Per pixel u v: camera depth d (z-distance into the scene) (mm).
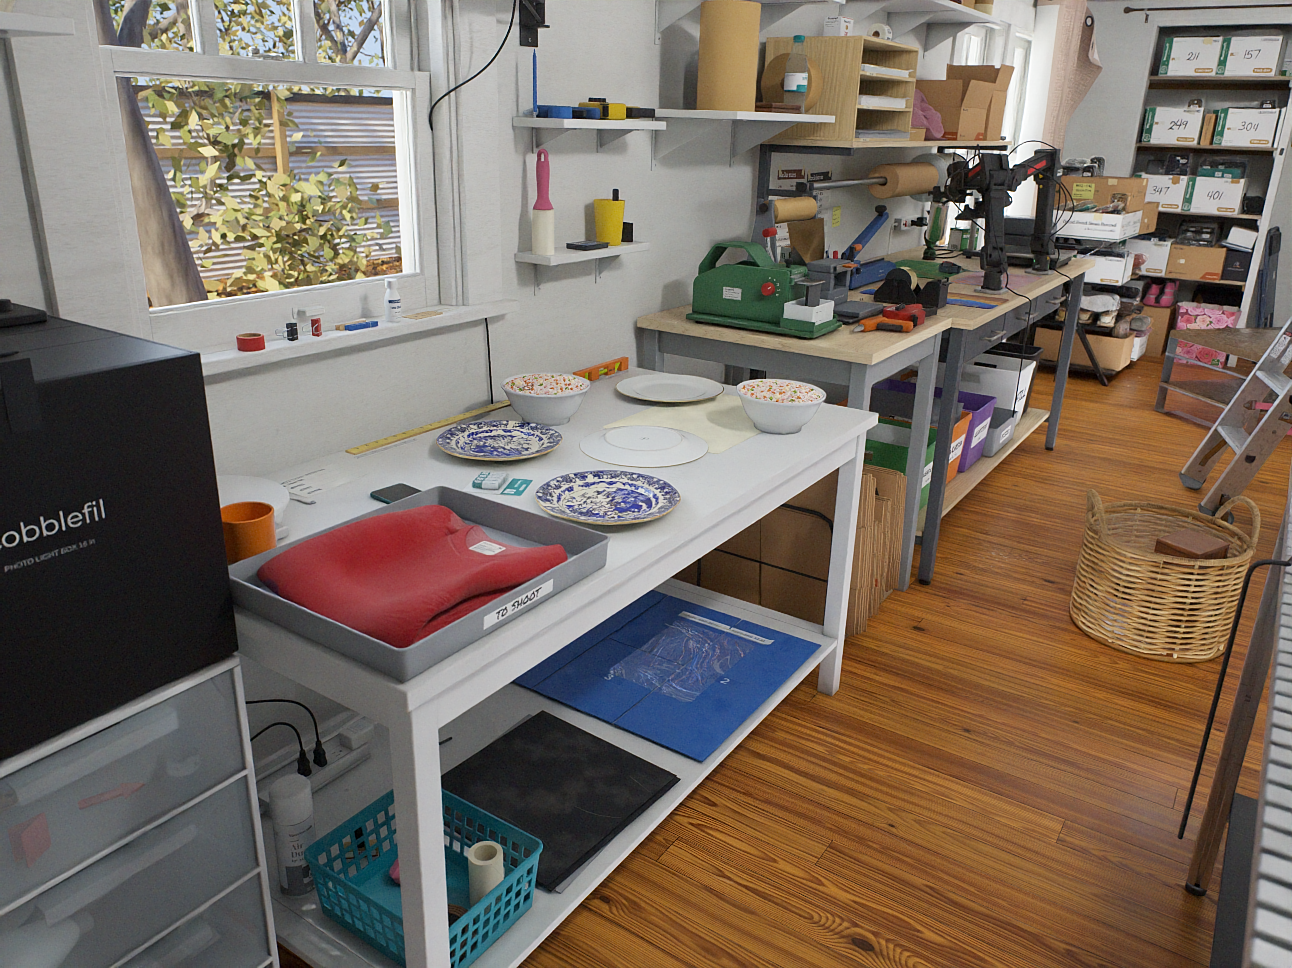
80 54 1411
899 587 3133
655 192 2728
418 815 1244
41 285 1450
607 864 1716
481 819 1646
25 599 1083
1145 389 5715
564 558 1429
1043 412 4520
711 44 2434
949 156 4035
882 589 2968
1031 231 4212
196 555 1250
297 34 1841
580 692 2210
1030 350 4464
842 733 2395
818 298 2590
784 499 2026
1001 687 2614
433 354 2147
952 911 1861
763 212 2755
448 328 2169
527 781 1903
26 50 1352
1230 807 1838
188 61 1611
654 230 2763
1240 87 6387
